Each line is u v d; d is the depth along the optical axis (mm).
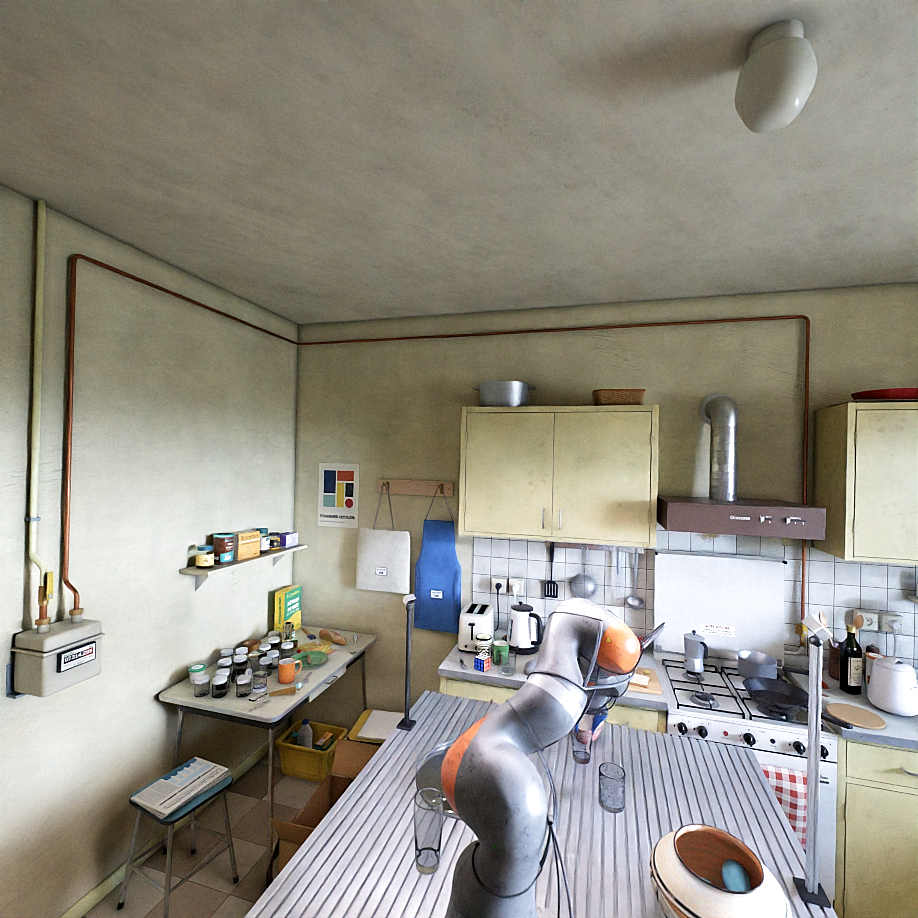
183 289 2266
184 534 2301
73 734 1823
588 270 2152
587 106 1165
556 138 1282
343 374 3043
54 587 1748
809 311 2328
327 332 3079
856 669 2019
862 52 998
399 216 1711
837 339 2294
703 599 2383
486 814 878
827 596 2292
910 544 1941
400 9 925
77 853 1847
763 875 996
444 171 1440
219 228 1832
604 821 1370
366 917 1067
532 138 1284
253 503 2763
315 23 959
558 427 2342
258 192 1576
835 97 1120
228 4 922
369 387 2991
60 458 1759
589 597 2557
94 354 1871
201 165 1436
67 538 1758
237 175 1483
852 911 1768
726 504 2001
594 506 2290
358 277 2295
